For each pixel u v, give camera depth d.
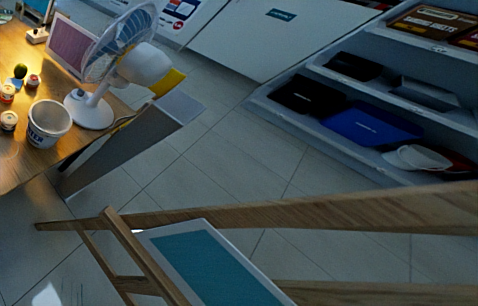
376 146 1.577
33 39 1.012
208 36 2.380
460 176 1.416
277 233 1.181
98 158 0.800
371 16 1.527
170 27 2.667
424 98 1.295
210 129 1.729
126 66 0.488
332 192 1.407
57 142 0.621
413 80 1.430
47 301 0.890
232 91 2.159
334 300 0.275
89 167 0.876
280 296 0.318
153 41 2.846
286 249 1.125
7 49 0.974
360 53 1.574
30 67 0.887
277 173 1.476
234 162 1.509
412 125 1.459
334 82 1.718
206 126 1.750
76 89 0.754
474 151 1.351
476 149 1.344
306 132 1.696
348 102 1.694
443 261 1.157
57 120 0.608
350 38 1.579
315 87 1.765
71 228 0.787
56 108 0.585
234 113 1.907
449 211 0.200
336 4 1.630
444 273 1.114
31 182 1.259
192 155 1.519
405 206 0.218
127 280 0.600
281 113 1.762
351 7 1.581
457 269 1.134
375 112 1.567
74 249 1.034
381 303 0.245
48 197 1.205
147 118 0.554
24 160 0.568
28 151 0.589
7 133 0.627
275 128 1.813
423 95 1.295
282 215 0.297
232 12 2.144
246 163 1.513
